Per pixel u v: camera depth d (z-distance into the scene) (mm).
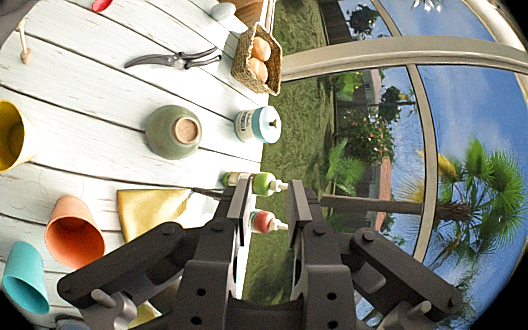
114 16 207
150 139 281
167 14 305
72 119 183
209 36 408
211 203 408
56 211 109
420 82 393
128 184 259
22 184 105
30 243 88
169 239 53
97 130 219
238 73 455
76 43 165
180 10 326
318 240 53
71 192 176
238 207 75
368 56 490
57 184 158
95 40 192
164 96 320
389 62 461
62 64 154
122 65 244
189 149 320
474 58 232
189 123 314
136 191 264
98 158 219
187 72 362
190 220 356
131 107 267
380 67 487
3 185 72
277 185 372
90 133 209
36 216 115
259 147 578
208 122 412
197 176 381
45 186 140
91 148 210
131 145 268
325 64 594
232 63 482
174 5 310
